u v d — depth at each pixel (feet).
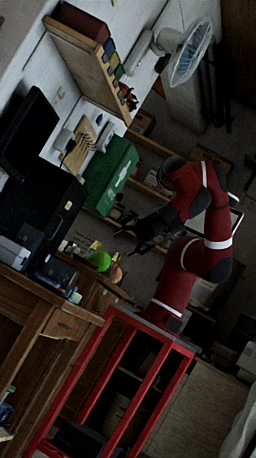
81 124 15.478
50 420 15.048
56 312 11.748
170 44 16.014
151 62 17.692
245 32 21.153
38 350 15.096
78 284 15.164
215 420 21.733
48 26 11.973
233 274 24.960
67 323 12.702
